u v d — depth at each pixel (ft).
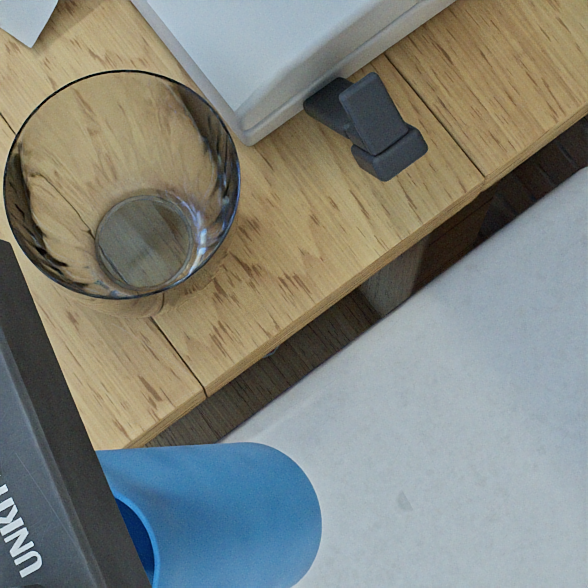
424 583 2.219
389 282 4.059
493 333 2.297
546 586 2.216
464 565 2.224
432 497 2.245
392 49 2.288
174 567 1.401
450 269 2.339
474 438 2.263
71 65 2.285
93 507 1.056
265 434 2.268
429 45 2.289
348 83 2.186
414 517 2.239
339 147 2.256
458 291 2.311
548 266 2.318
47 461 1.030
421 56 2.286
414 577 2.221
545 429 2.266
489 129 2.261
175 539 1.405
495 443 2.262
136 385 2.183
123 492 1.403
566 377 2.282
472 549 2.229
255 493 1.560
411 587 2.218
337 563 2.226
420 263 3.645
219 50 2.091
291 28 2.059
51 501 1.025
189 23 2.106
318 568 2.224
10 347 1.051
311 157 2.253
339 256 2.221
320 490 2.248
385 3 2.077
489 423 2.268
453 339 2.295
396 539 2.233
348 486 2.249
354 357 2.295
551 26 2.296
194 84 2.278
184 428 4.413
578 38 2.292
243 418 4.419
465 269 2.325
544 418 2.269
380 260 2.245
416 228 2.230
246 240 2.227
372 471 2.254
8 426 1.039
